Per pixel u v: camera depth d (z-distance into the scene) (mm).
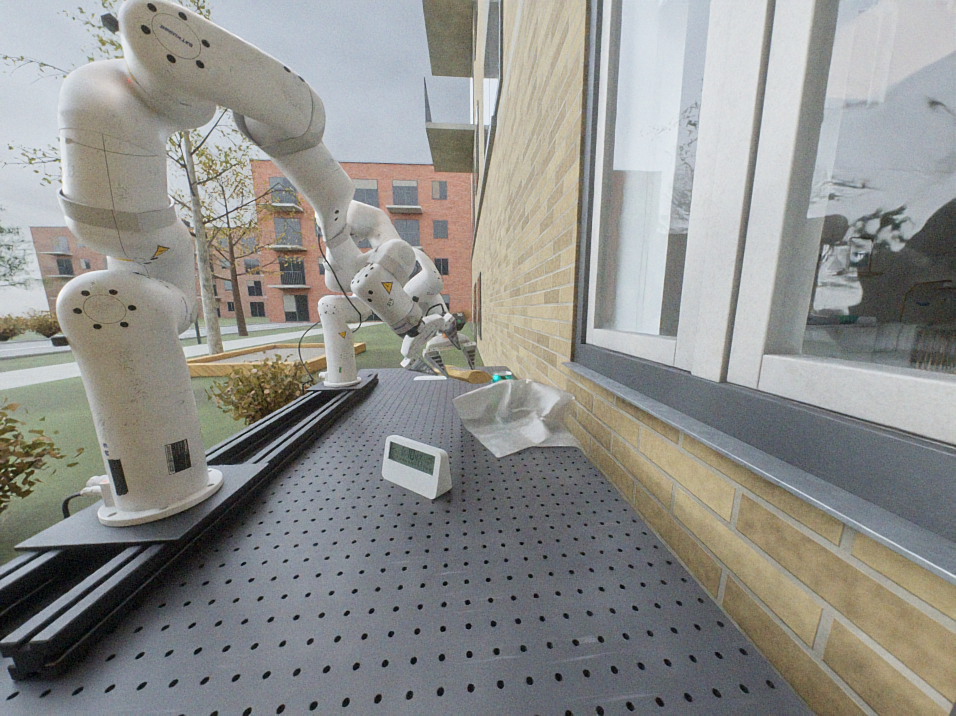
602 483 546
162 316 370
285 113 387
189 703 234
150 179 357
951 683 228
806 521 333
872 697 275
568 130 1054
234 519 447
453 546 398
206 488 430
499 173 2968
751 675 253
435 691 244
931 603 239
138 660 263
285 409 832
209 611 309
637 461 667
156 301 364
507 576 352
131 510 378
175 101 348
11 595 293
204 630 290
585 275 982
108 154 325
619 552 386
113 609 292
